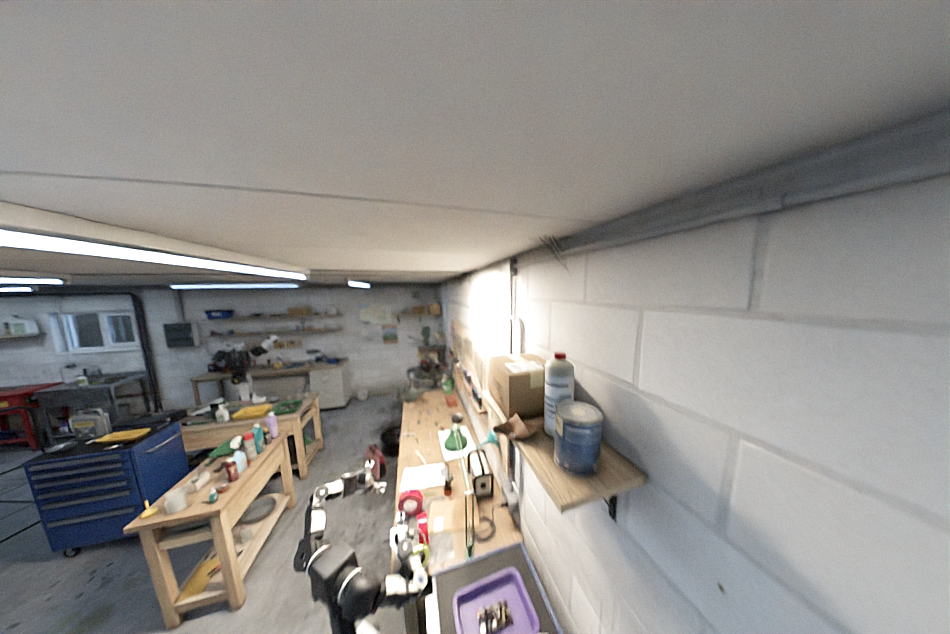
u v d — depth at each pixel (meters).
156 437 2.171
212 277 2.480
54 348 3.620
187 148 0.287
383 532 2.256
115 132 0.251
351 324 5.004
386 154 0.315
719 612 0.436
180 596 1.583
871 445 0.277
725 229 0.403
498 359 0.968
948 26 0.150
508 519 1.429
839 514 0.301
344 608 0.806
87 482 1.899
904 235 0.250
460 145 0.299
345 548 0.937
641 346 0.572
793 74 0.194
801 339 0.328
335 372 4.505
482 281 1.838
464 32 0.165
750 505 0.389
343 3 0.145
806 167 0.314
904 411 0.256
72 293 3.547
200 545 2.102
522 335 1.182
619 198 0.475
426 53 0.180
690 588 0.485
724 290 0.409
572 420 0.555
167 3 0.139
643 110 0.240
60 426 3.415
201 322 4.202
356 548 2.109
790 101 0.223
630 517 0.624
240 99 0.217
